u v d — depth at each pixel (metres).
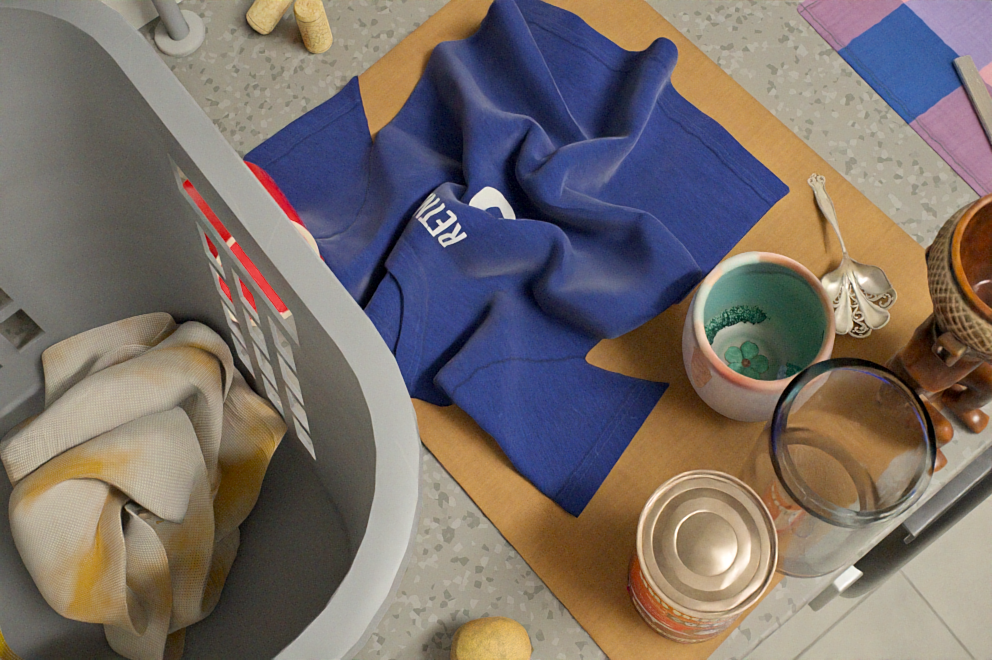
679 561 0.606
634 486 0.731
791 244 0.784
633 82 0.800
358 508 0.618
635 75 0.804
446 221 0.739
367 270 0.755
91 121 0.620
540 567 0.716
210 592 0.695
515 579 0.718
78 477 0.646
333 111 0.837
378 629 0.712
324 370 0.537
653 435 0.742
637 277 0.734
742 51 0.845
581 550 0.718
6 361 0.746
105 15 0.557
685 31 0.854
